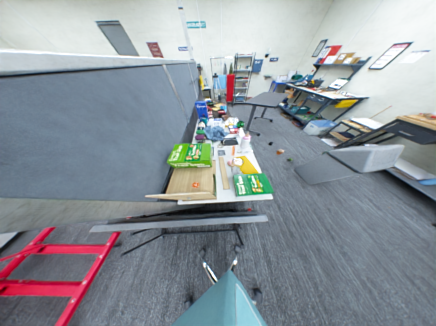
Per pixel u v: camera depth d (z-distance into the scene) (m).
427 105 1.228
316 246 0.907
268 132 2.344
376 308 0.677
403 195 1.215
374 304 0.688
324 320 0.651
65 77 0.160
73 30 2.215
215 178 0.546
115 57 0.244
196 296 0.731
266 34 2.415
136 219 0.645
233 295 0.383
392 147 0.754
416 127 1.036
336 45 1.929
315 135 2.202
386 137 1.550
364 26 1.668
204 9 2.062
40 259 0.893
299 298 0.713
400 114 1.414
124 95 0.262
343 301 0.700
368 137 1.736
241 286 0.503
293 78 2.841
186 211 1.132
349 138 1.801
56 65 0.151
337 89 1.954
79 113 0.173
